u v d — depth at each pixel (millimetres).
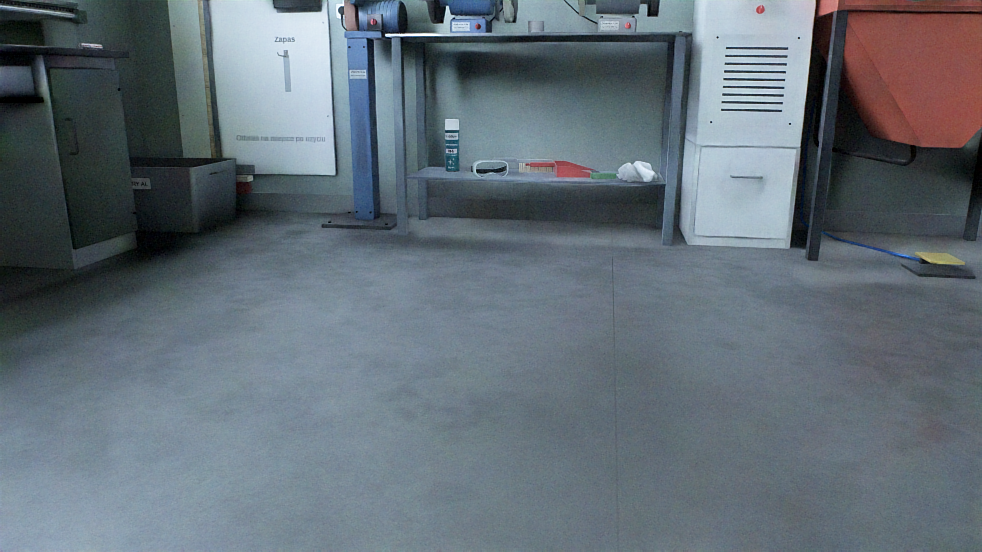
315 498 1107
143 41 3491
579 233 3113
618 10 2842
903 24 2400
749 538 1011
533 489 1137
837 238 2993
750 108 2723
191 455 1230
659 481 1160
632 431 1330
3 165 2401
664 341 1801
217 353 1703
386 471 1188
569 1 3120
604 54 3157
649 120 3201
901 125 2563
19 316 1959
